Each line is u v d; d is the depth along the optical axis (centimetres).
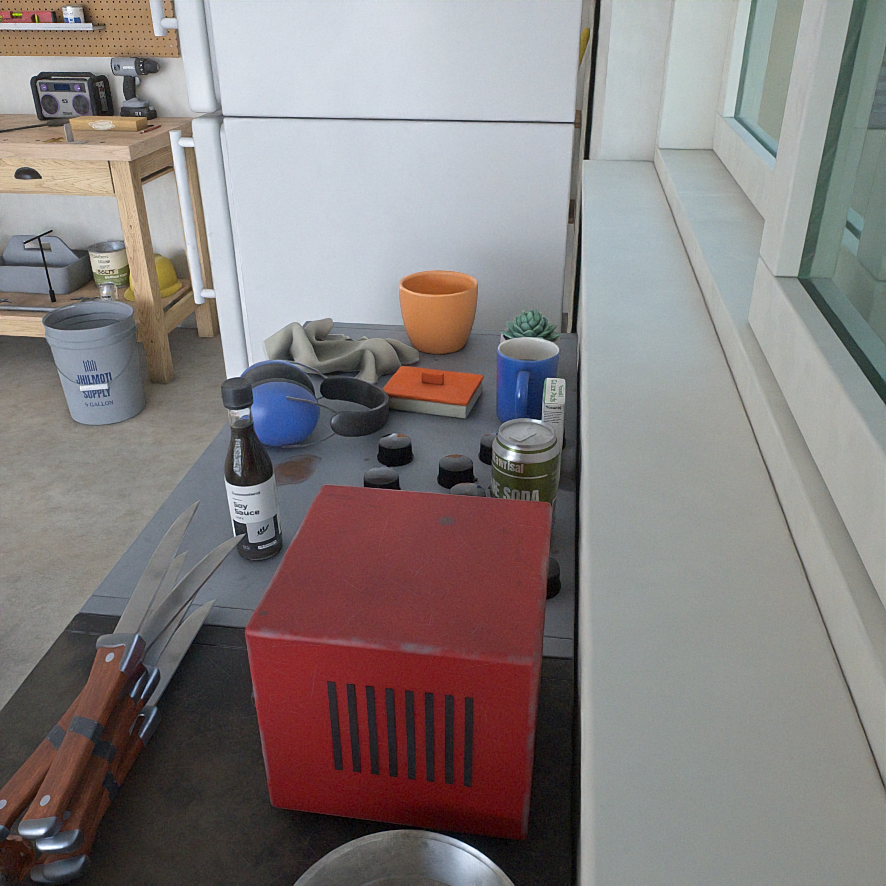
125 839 57.6
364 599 53.1
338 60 148.2
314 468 100.5
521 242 159.0
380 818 57.1
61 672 71.4
